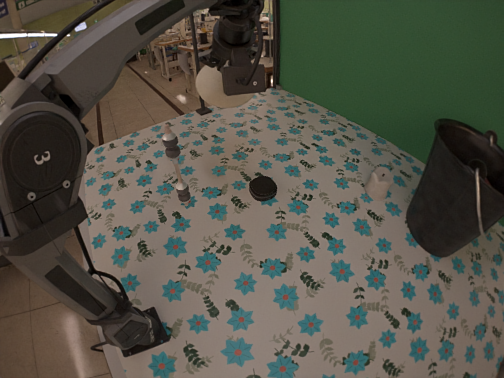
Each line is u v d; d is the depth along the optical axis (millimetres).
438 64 399
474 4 184
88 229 535
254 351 279
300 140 763
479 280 197
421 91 497
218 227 512
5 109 96
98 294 181
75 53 111
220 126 898
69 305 153
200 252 462
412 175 537
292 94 1115
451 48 331
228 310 350
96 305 178
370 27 573
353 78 749
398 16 453
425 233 331
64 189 114
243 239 477
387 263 351
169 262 447
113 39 127
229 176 653
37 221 101
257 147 755
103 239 504
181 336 314
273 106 1008
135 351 283
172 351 289
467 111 352
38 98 93
